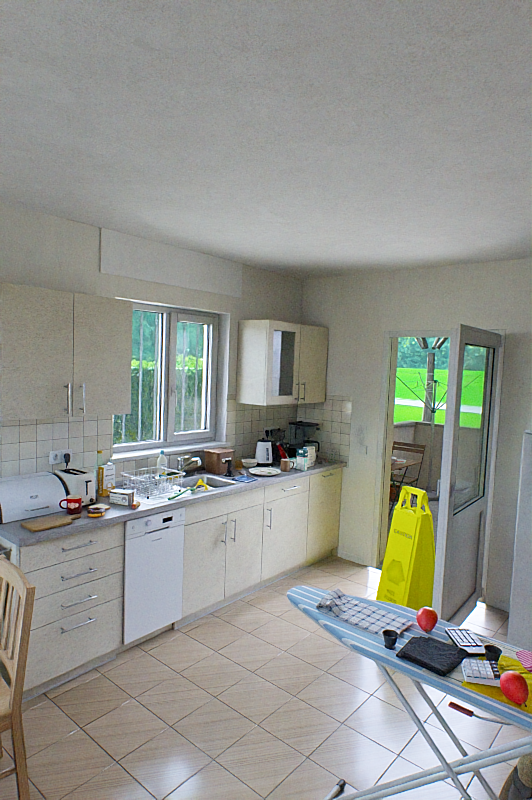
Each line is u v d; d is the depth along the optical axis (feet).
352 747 7.896
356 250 11.972
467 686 4.862
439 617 10.501
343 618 6.044
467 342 10.459
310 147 6.392
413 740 8.095
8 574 6.964
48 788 6.934
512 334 12.335
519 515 10.400
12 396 8.576
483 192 7.756
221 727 8.215
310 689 9.264
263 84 4.987
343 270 14.546
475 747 8.007
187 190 8.199
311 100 5.253
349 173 7.203
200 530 11.183
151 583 10.210
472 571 12.385
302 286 16.336
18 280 9.589
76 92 5.278
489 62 4.488
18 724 6.343
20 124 6.068
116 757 7.515
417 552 11.466
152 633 10.752
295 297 16.104
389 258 12.706
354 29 4.119
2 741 7.737
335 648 10.644
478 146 6.175
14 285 8.457
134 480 11.894
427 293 13.675
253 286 14.572
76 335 9.366
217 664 9.918
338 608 6.233
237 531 12.118
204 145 6.456
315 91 5.077
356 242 11.199
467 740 8.142
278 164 6.979
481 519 12.484
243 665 9.916
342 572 14.569
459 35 4.142
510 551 12.525
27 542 8.106
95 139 6.406
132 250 11.382
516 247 11.082
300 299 16.312
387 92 5.043
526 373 12.162
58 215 9.971
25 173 7.715
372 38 4.223
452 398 10.252
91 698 8.789
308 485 14.242
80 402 9.534
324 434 15.976
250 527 12.472
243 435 14.756
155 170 7.381
